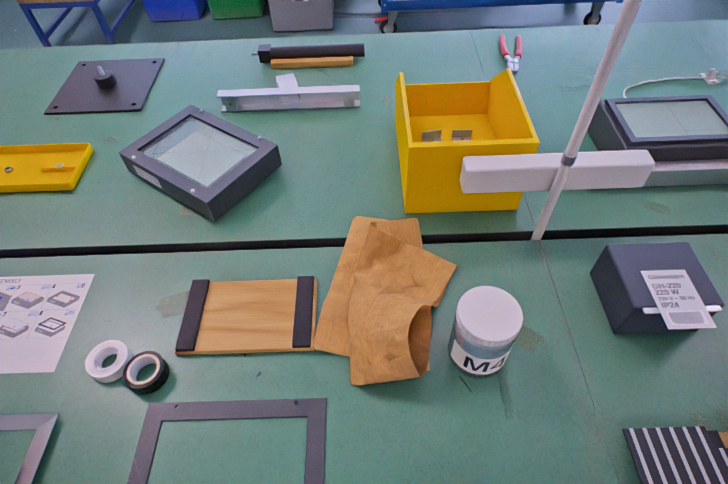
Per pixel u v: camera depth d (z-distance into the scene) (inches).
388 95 41.72
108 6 124.38
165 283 29.62
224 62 46.15
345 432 23.50
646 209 32.21
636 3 19.07
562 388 24.55
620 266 25.73
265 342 26.35
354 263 29.93
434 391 24.67
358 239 30.82
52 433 23.94
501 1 101.41
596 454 22.47
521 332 26.66
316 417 23.90
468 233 31.43
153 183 34.35
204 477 22.40
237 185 32.55
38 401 25.03
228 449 23.17
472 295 23.20
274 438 23.43
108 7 124.00
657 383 24.55
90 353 25.92
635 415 23.56
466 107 38.99
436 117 39.22
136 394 25.10
